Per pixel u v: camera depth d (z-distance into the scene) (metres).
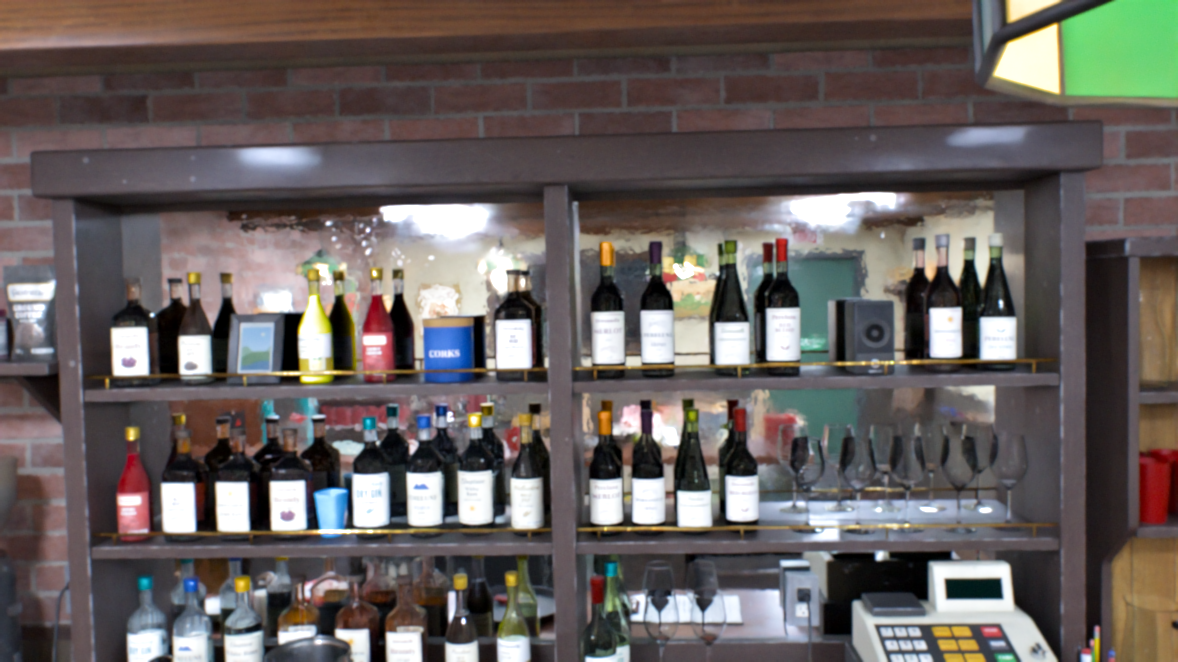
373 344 2.134
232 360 2.176
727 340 2.109
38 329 2.167
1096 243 2.074
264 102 2.269
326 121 2.266
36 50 1.533
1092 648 1.902
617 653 2.126
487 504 2.156
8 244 2.313
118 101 2.284
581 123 2.238
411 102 2.253
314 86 2.265
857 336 2.074
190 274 2.179
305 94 2.264
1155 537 1.995
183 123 2.283
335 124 2.263
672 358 2.120
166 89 2.280
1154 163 2.186
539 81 2.241
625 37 1.533
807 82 2.212
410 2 1.498
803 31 1.520
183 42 1.517
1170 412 2.190
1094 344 2.118
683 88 2.224
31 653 2.353
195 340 2.166
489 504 2.160
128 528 2.166
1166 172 2.183
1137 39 0.334
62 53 1.555
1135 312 1.966
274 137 2.271
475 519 2.147
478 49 1.589
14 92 2.296
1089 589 2.165
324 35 1.506
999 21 0.236
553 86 2.239
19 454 2.334
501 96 2.243
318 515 2.174
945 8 1.462
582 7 1.487
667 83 2.225
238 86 2.271
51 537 2.340
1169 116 2.178
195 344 2.166
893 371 2.077
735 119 2.221
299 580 2.174
